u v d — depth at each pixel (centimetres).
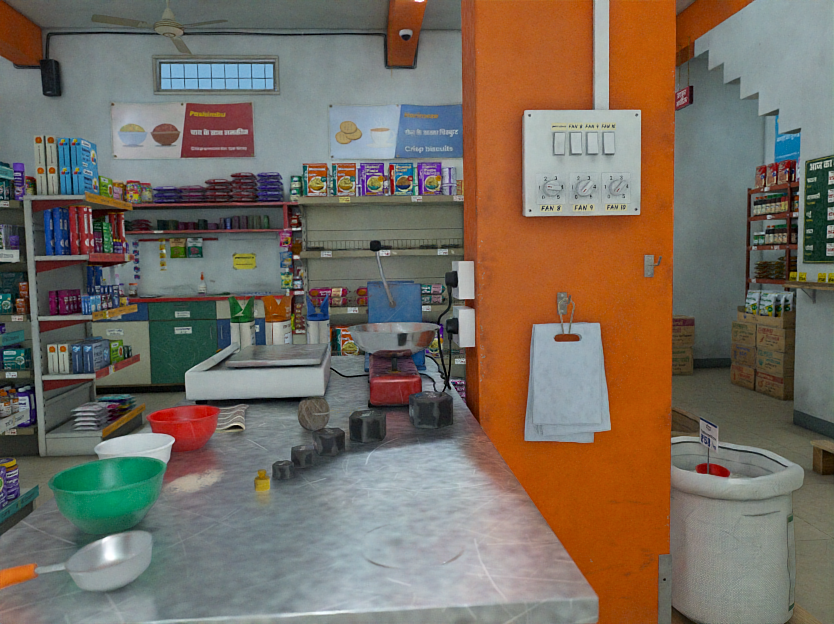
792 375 504.7
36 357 389.2
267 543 78.3
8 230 391.7
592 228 144.2
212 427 118.8
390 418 138.7
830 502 298.8
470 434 124.9
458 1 544.4
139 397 563.9
